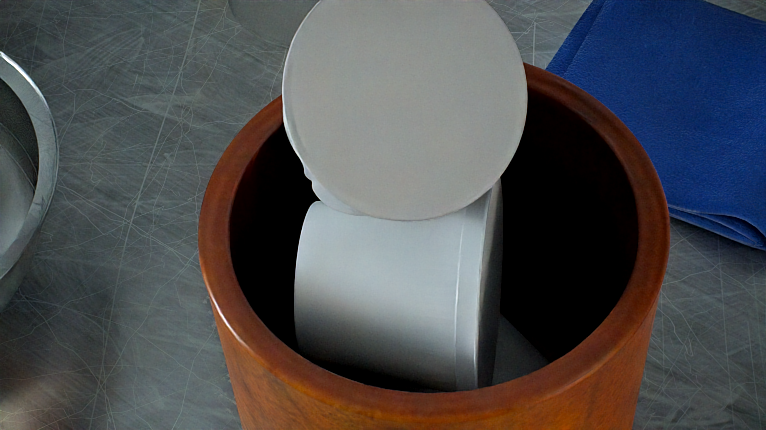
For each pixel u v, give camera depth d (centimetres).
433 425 59.1
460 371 62.9
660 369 80.6
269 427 65.1
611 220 68.8
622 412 66.3
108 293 84.6
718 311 82.6
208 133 91.1
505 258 77.9
